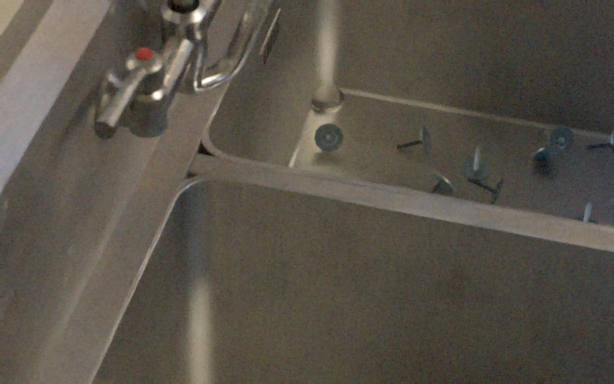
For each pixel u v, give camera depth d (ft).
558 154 6.274
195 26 4.204
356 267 4.667
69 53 3.764
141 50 3.931
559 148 6.188
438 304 4.689
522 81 6.301
